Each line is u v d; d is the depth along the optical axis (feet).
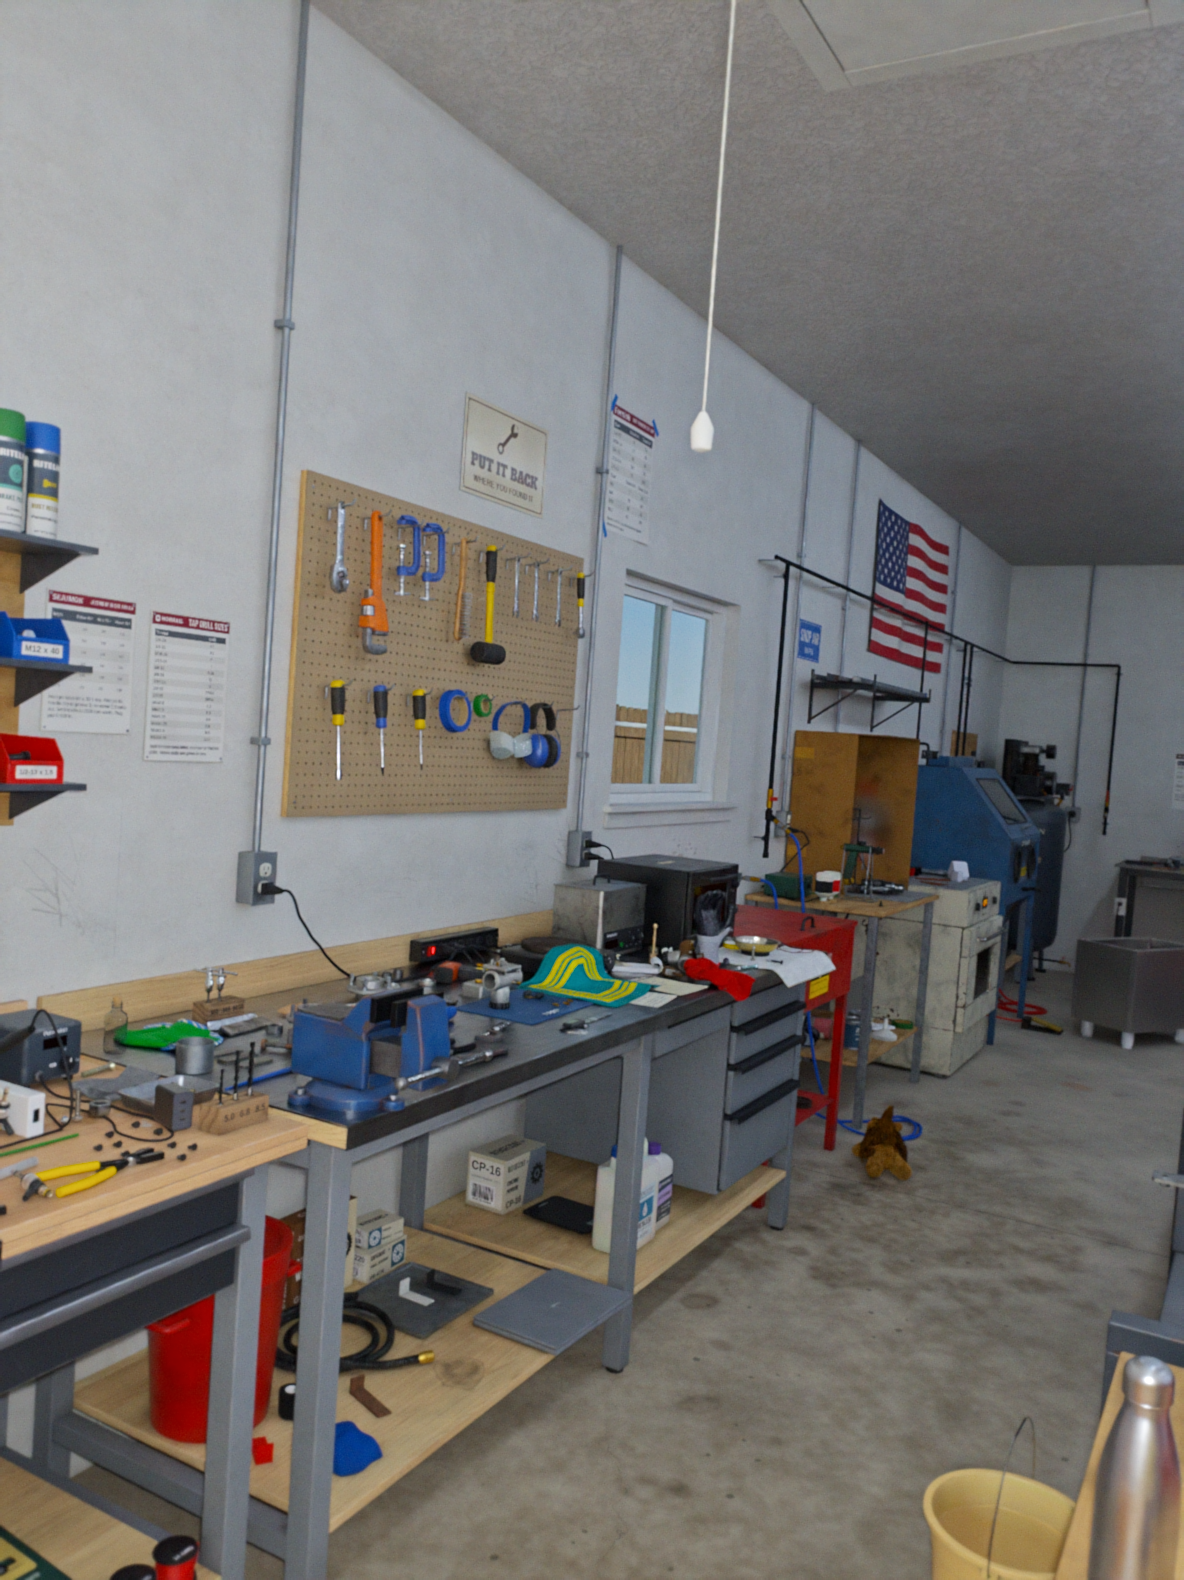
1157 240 11.682
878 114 9.746
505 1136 11.815
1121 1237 13.415
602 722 13.379
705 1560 7.627
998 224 11.578
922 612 23.957
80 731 7.600
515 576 11.528
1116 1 8.043
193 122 7.979
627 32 8.858
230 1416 6.224
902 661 23.227
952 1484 7.215
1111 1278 12.309
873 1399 9.674
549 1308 9.245
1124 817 30.077
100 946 7.883
